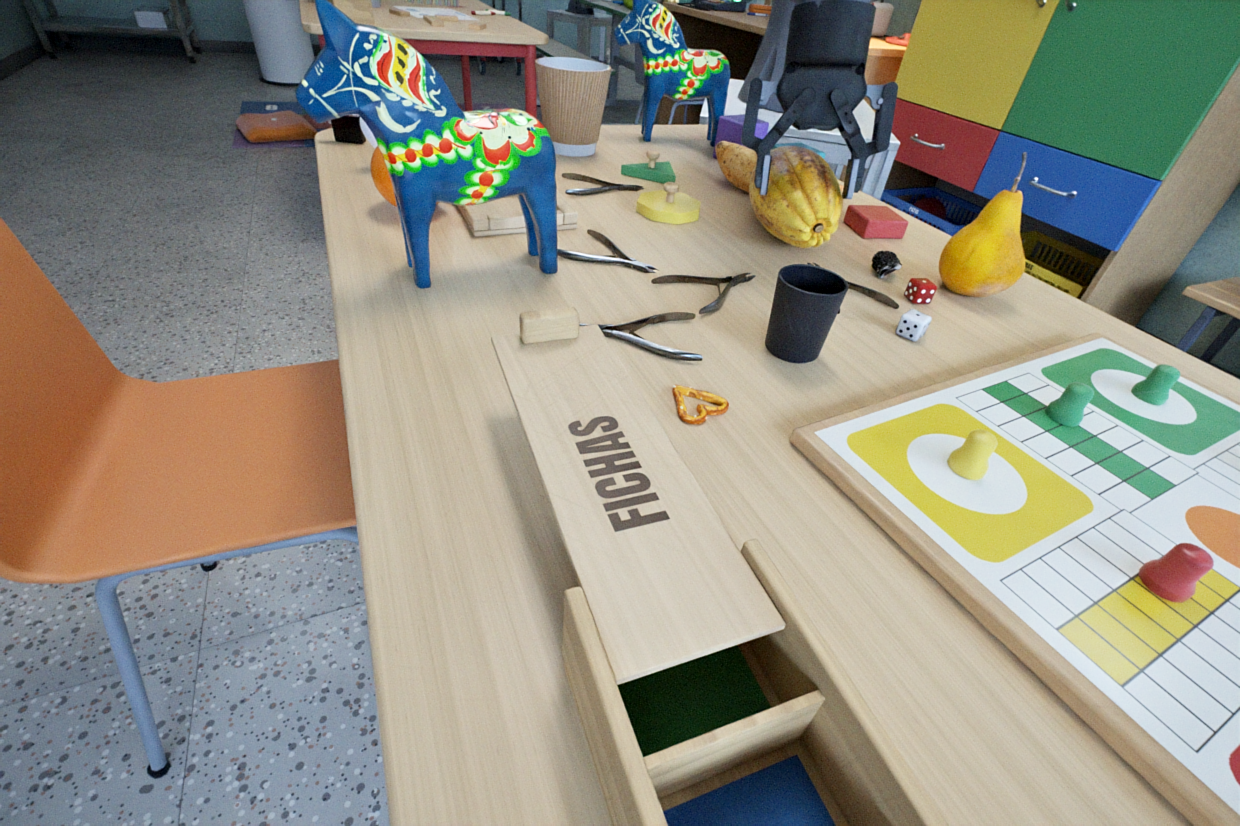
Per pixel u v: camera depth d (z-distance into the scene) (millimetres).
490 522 305
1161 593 291
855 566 304
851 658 263
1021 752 238
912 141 2170
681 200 690
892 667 262
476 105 3976
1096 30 1596
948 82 2003
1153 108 1517
